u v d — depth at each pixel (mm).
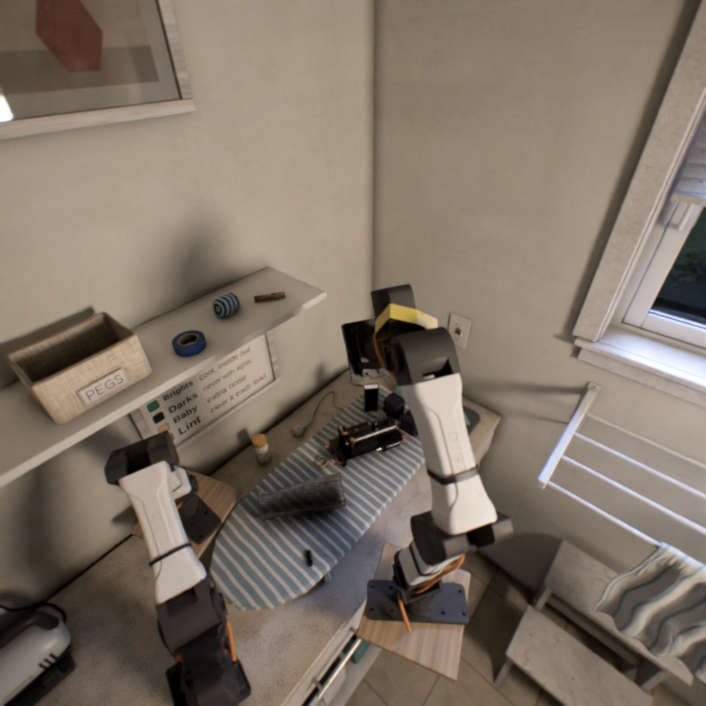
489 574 1776
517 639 1378
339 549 900
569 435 962
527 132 901
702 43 655
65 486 875
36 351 676
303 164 1024
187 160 800
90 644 865
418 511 1084
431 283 1292
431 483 502
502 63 871
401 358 483
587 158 848
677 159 753
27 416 652
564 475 1297
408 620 768
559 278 1008
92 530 973
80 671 828
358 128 1120
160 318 876
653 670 1232
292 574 861
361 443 1061
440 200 1129
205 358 758
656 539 1177
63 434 619
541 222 973
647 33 702
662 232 902
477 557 1836
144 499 574
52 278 704
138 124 711
